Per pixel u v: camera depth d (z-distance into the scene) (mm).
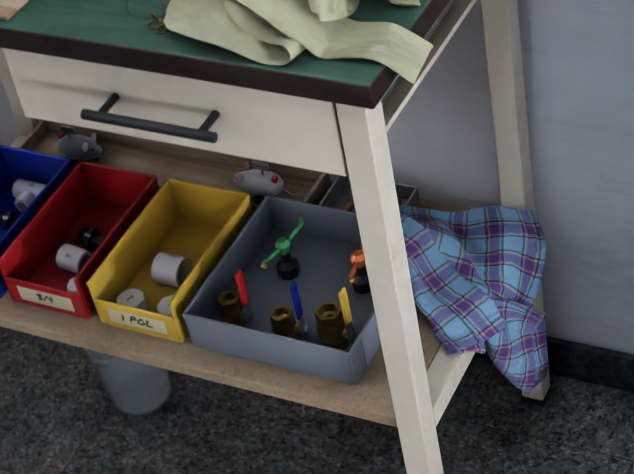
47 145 2305
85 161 2291
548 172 2139
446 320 1987
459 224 2134
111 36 1576
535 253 2099
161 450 2353
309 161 1621
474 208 2239
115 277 2053
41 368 2495
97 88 1659
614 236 2180
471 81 2073
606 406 2364
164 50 1550
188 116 1638
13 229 2088
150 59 1560
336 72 1501
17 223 2095
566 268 2259
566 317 2333
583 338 2352
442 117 2137
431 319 1993
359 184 1615
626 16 1909
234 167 2255
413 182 2246
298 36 1511
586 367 2377
